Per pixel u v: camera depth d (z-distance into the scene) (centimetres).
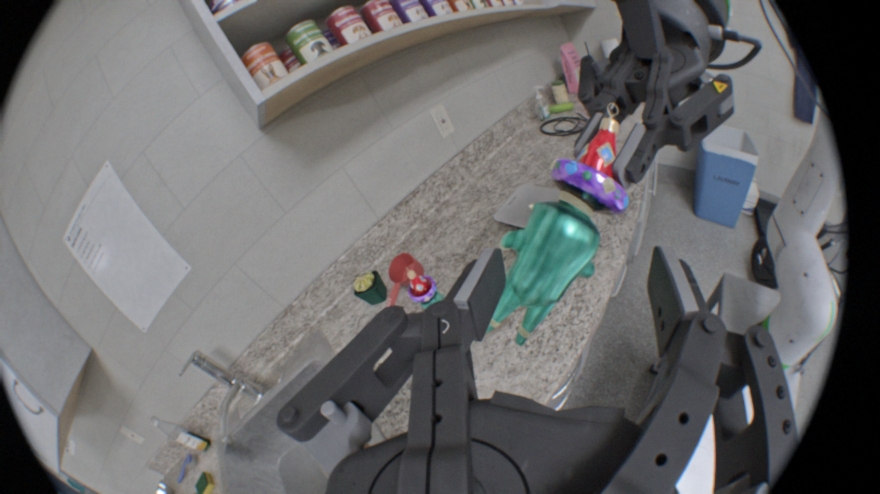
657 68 7.1
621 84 10.0
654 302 6.0
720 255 70.0
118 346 32.5
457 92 80.0
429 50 68.6
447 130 81.7
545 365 33.2
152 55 24.0
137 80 24.1
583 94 12.7
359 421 5.7
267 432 54.4
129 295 35.4
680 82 6.4
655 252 6.2
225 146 46.0
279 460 56.7
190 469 38.1
